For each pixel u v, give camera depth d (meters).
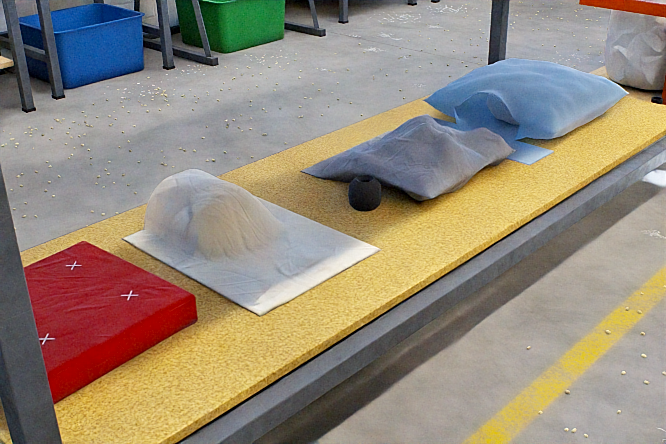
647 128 2.037
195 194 1.522
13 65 2.717
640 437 1.289
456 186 1.691
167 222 1.525
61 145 2.488
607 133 2.009
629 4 2.664
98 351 1.139
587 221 1.972
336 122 2.631
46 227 1.989
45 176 2.274
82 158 2.390
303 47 3.484
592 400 1.373
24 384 0.815
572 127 1.977
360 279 1.398
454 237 1.530
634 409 1.350
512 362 1.472
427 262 1.447
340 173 1.742
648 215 1.995
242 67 3.223
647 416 1.333
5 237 0.751
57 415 1.090
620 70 2.827
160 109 2.763
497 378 1.432
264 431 1.132
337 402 1.381
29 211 2.072
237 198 1.525
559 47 3.426
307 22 3.903
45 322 1.194
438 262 1.446
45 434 0.853
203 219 1.479
